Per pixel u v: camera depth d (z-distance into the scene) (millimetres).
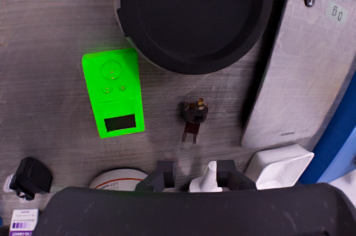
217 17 162
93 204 119
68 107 236
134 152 312
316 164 524
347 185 590
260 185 505
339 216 92
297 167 458
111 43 211
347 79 386
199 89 281
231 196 121
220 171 159
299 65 278
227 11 162
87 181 318
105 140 282
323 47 272
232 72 282
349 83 416
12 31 165
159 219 109
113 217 110
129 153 310
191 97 285
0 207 292
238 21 170
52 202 118
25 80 198
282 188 123
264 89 283
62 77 213
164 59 156
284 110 325
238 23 171
